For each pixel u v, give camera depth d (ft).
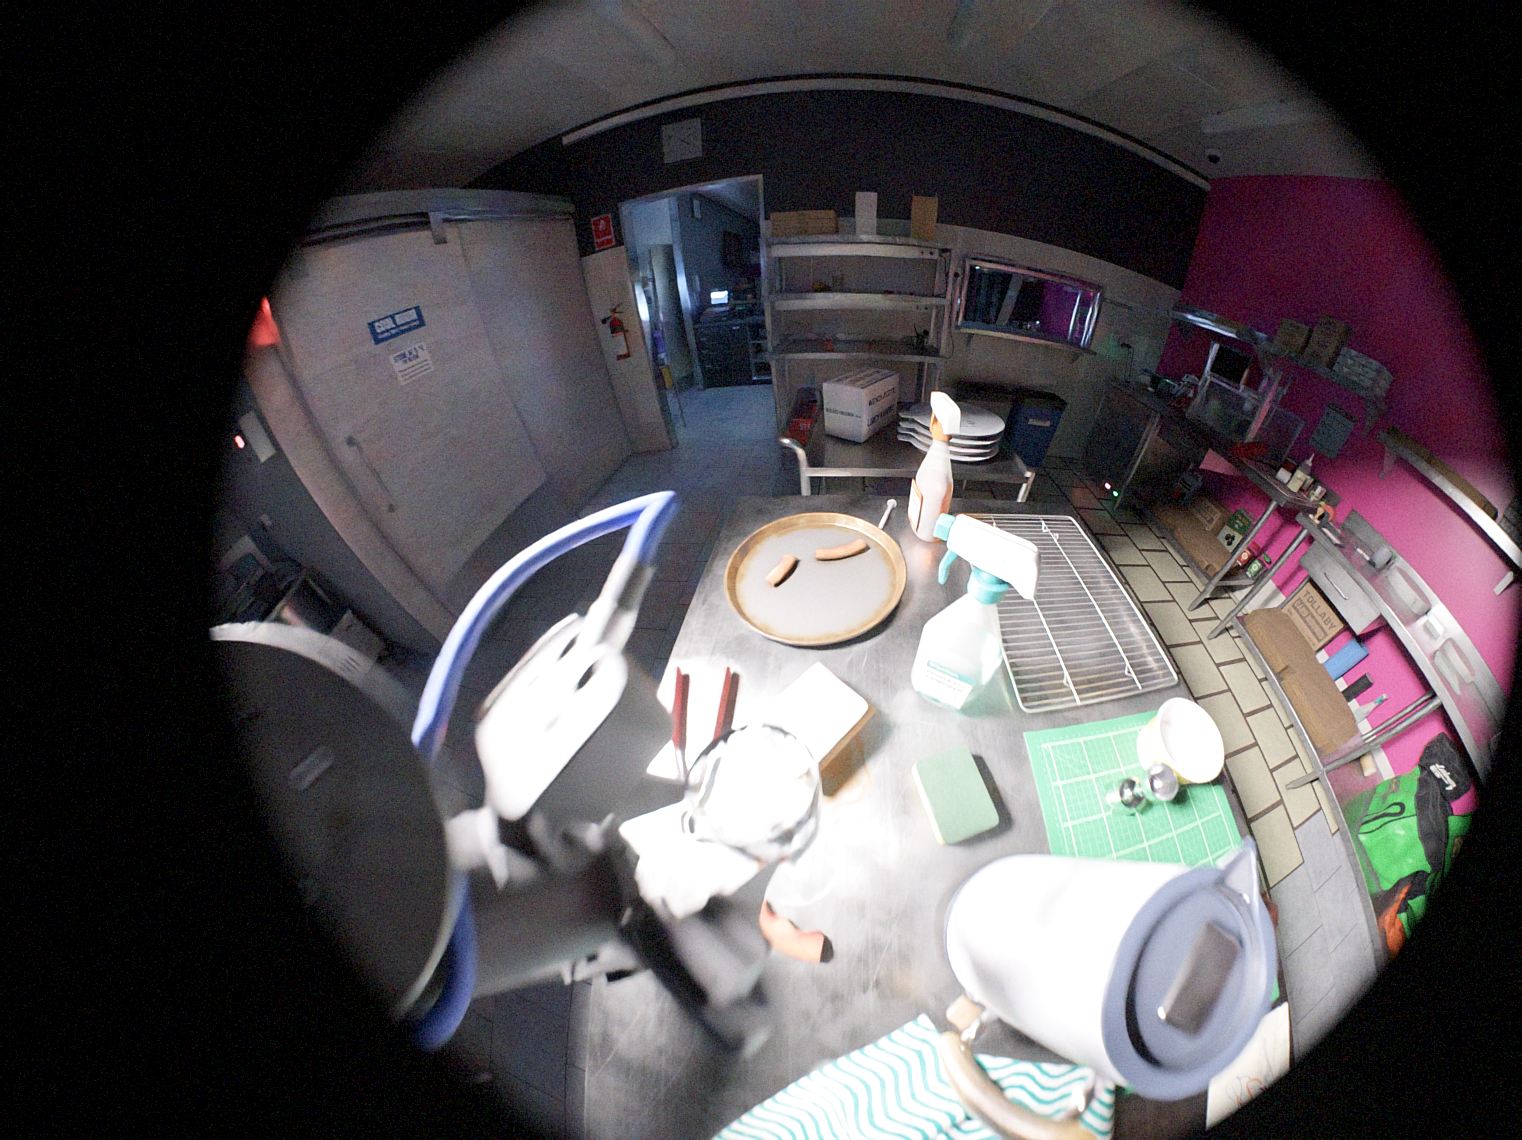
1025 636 1.658
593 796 0.207
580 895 0.211
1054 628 1.695
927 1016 0.588
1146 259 5.734
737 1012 0.194
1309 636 3.645
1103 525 7.492
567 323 5.829
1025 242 5.978
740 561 1.967
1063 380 8.397
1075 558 2.106
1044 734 1.282
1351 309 2.095
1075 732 1.279
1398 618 1.603
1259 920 0.219
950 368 8.349
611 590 0.263
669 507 0.284
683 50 2.041
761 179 5.016
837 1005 0.617
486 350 3.760
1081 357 7.879
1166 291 6.192
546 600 5.268
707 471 8.637
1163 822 0.955
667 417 9.093
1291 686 3.204
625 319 6.884
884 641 1.627
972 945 0.577
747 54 2.520
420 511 3.069
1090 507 8.043
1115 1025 0.185
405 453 2.679
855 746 1.266
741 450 9.533
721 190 10.695
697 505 7.487
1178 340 6.725
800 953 0.706
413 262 1.798
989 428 2.765
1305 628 3.746
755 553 2.037
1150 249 5.525
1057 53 1.963
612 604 0.262
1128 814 0.983
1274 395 4.066
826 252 5.528
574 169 3.918
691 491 7.923
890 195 5.425
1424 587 1.655
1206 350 5.907
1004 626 1.703
